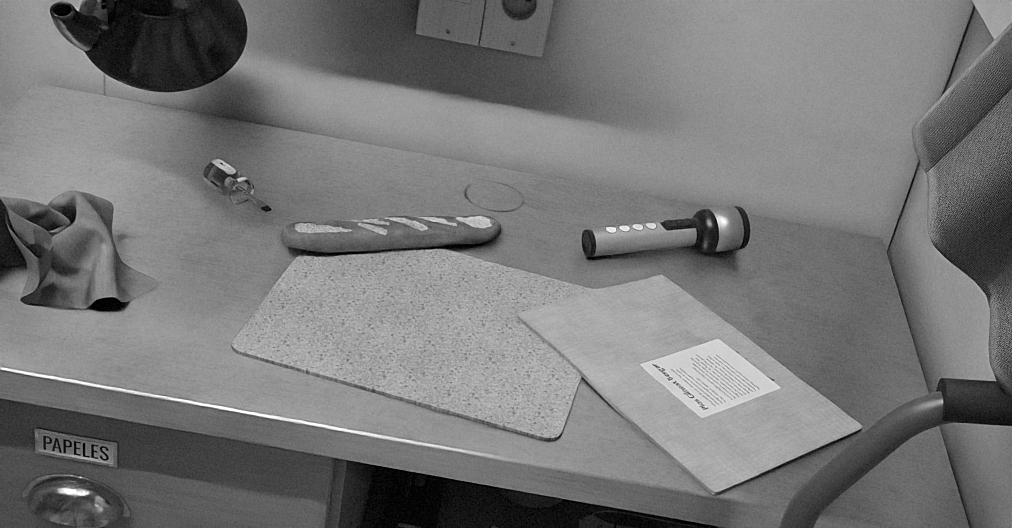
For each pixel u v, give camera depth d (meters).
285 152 1.622
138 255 1.387
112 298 1.318
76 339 1.255
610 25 1.595
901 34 1.573
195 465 1.269
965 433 1.347
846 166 1.664
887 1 1.555
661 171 1.687
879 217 1.697
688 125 1.653
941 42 1.575
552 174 1.701
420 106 1.667
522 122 1.668
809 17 1.571
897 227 1.704
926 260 1.566
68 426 1.256
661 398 1.319
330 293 1.377
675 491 1.215
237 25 1.459
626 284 1.482
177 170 1.545
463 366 1.309
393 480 1.734
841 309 1.525
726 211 1.565
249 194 1.490
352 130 1.691
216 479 1.276
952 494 1.273
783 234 1.652
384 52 1.634
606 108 1.650
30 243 1.263
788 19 1.575
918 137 1.048
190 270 1.380
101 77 1.680
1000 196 0.947
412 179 1.617
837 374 1.412
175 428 1.222
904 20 1.565
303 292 1.371
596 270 1.510
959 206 0.983
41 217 1.296
